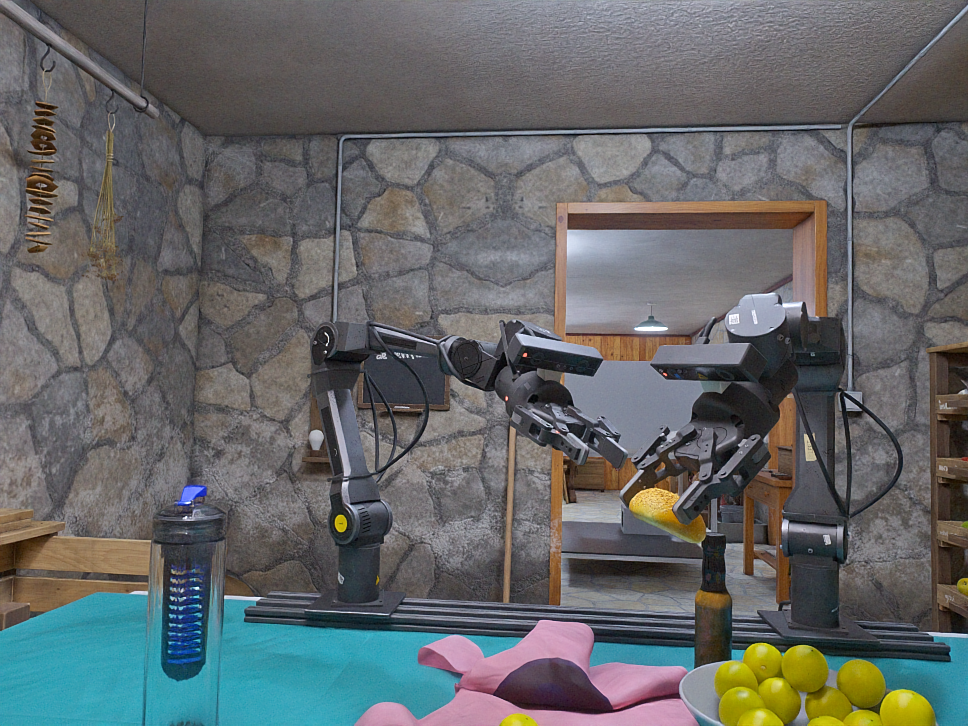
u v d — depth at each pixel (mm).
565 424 828
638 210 2868
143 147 2651
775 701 733
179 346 2926
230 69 2475
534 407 860
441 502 2911
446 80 2519
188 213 2977
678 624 1059
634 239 4786
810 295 2823
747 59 2317
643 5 2023
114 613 1108
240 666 899
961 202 2744
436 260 2969
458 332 2937
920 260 2750
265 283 3047
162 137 2770
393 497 2930
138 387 2647
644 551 4830
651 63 2360
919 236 2756
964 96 2545
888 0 1970
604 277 6182
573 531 5554
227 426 3030
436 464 2919
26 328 2092
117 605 1151
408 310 2965
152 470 2753
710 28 2136
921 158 2771
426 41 2253
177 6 2087
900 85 2473
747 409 707
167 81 2580
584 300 7510
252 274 3056
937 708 821
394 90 2609
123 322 2554
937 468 2533
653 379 4755
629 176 2897
